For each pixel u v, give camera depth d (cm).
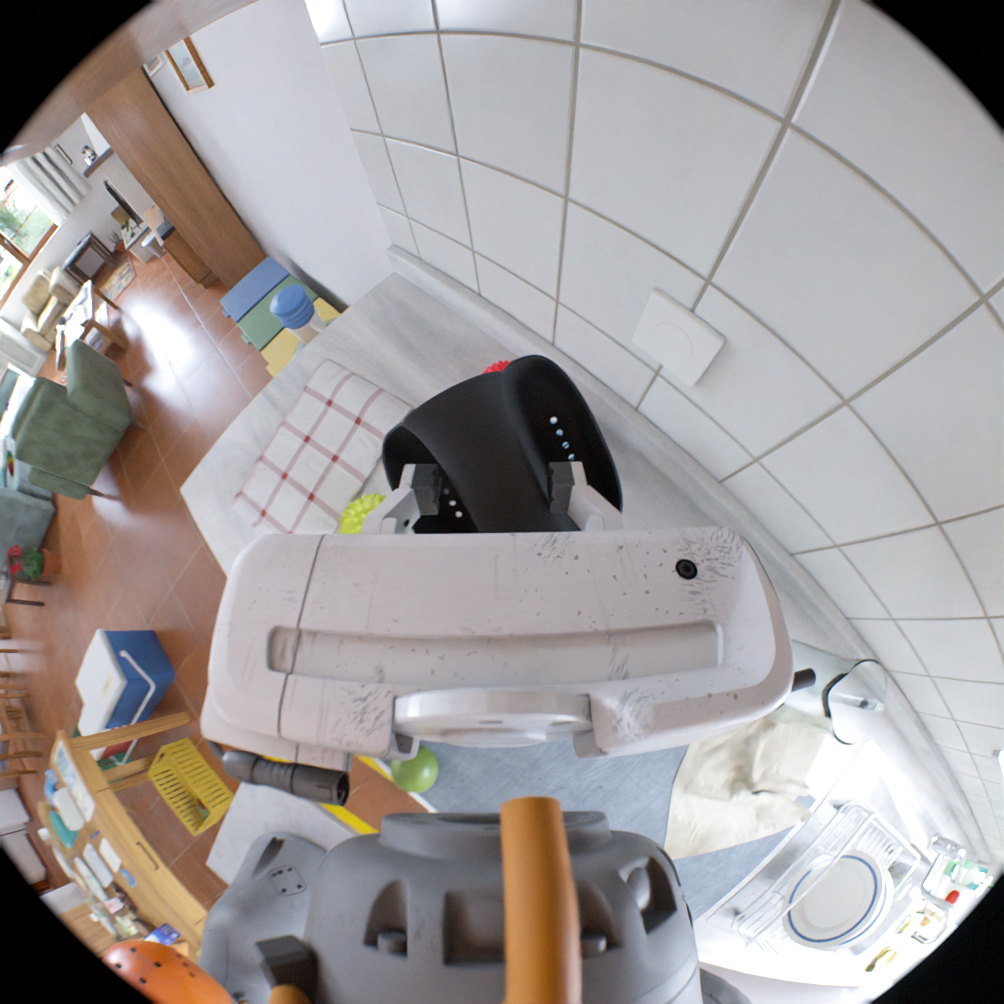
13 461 123.4
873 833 33.9
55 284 155.4
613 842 6.7
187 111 52.5
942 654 25.4
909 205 8.7
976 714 21.2
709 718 7.8
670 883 5.2
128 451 161.3
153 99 46.3
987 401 11.1
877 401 19.8
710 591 11.4
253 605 10.8
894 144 6.7
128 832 52.9
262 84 30.9
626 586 11.6
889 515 24.9
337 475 53.6
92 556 147.1
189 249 155.9
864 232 12.4
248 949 16.3
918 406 16.7
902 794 35.2
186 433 160.3
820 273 17.1
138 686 107.2
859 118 7.1
